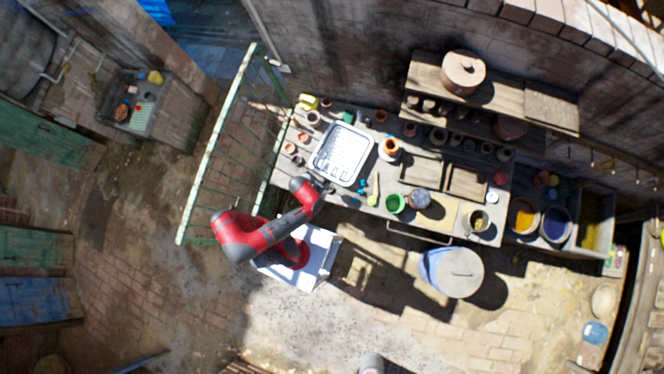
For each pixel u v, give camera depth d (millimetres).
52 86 1897
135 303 2727
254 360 2412
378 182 1820
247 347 2454
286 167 1938
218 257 2720
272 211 2472
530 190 1961
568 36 794
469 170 1737
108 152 3289
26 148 2220
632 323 1268
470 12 914
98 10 1550
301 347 2391
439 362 2170
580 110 1130
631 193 1642
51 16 1720
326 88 1917
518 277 2241
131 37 1880
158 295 2717
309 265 1746
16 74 1552
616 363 1244
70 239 2991
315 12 1195
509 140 1343
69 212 3186
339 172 1832
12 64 1479
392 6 1027
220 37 3423
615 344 1768
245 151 2958
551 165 1827
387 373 2217
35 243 2427
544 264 2220
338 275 2514
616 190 1724
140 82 2440
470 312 2243
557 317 2060
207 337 2528
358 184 1836
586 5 763
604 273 1996
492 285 2269
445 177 1760
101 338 2674
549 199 1880
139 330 2645
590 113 1109
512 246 2322
